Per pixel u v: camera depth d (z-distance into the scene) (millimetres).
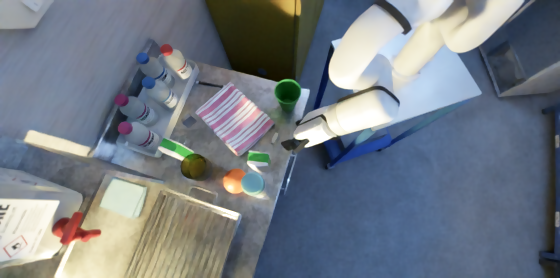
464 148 1647
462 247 1475
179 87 833
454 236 1495
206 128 792
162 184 746
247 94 821
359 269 1464
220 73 847
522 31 1488
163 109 812
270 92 820
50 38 512
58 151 524
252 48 1311
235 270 672
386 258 1475
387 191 1586
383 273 1453
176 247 666
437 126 1697
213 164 758
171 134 790
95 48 625
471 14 464
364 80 416
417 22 346
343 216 1553
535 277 1410
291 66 1366
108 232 711
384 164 1636
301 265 1482
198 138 783
